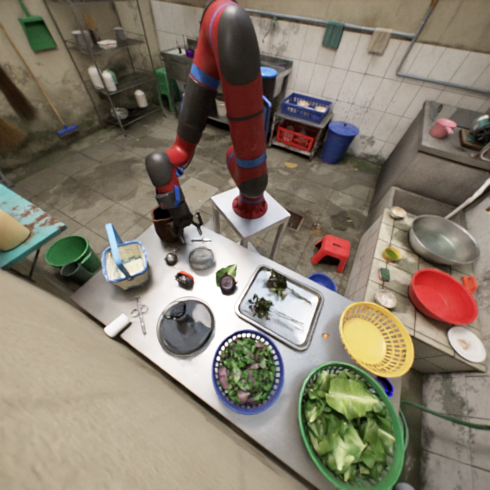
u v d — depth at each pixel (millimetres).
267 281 856
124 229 1986
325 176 2646
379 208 1937
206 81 587
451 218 1819
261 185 742
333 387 592
